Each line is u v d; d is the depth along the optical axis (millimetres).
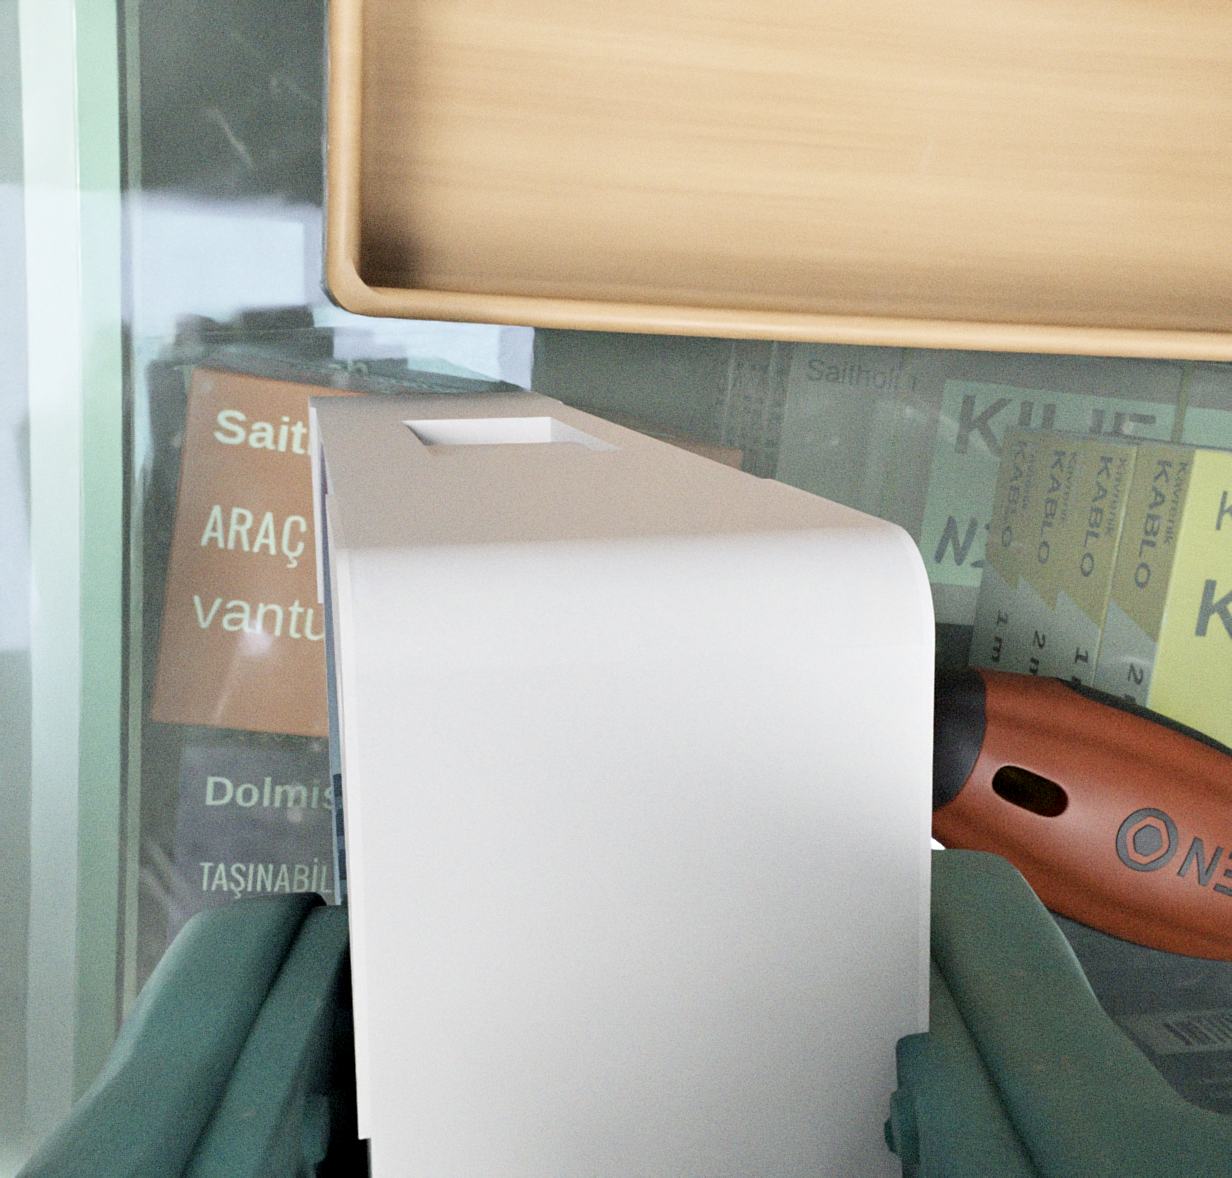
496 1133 67
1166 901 182
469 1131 67
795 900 68
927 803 69
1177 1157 59
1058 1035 69
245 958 82
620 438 117
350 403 161
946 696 181
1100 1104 63
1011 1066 66
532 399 164
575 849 66
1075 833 179
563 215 177
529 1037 67
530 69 174
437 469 97
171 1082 70
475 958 66
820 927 69
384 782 64
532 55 174
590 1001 67
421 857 65
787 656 66
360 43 152
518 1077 67
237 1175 63
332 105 153
